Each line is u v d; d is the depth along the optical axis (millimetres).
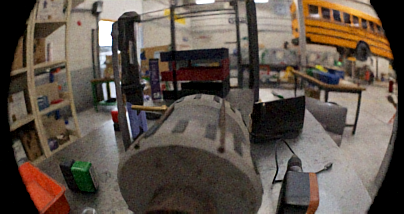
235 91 1140
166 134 155
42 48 990
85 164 272
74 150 431
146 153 153
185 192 146
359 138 2010
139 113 408
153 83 926
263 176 330
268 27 12105
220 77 894
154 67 905
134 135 417
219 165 148
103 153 431
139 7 6692
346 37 6130
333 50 11024
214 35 13319
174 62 932
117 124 574
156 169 157
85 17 4049
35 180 243
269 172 340
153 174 159
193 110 236
